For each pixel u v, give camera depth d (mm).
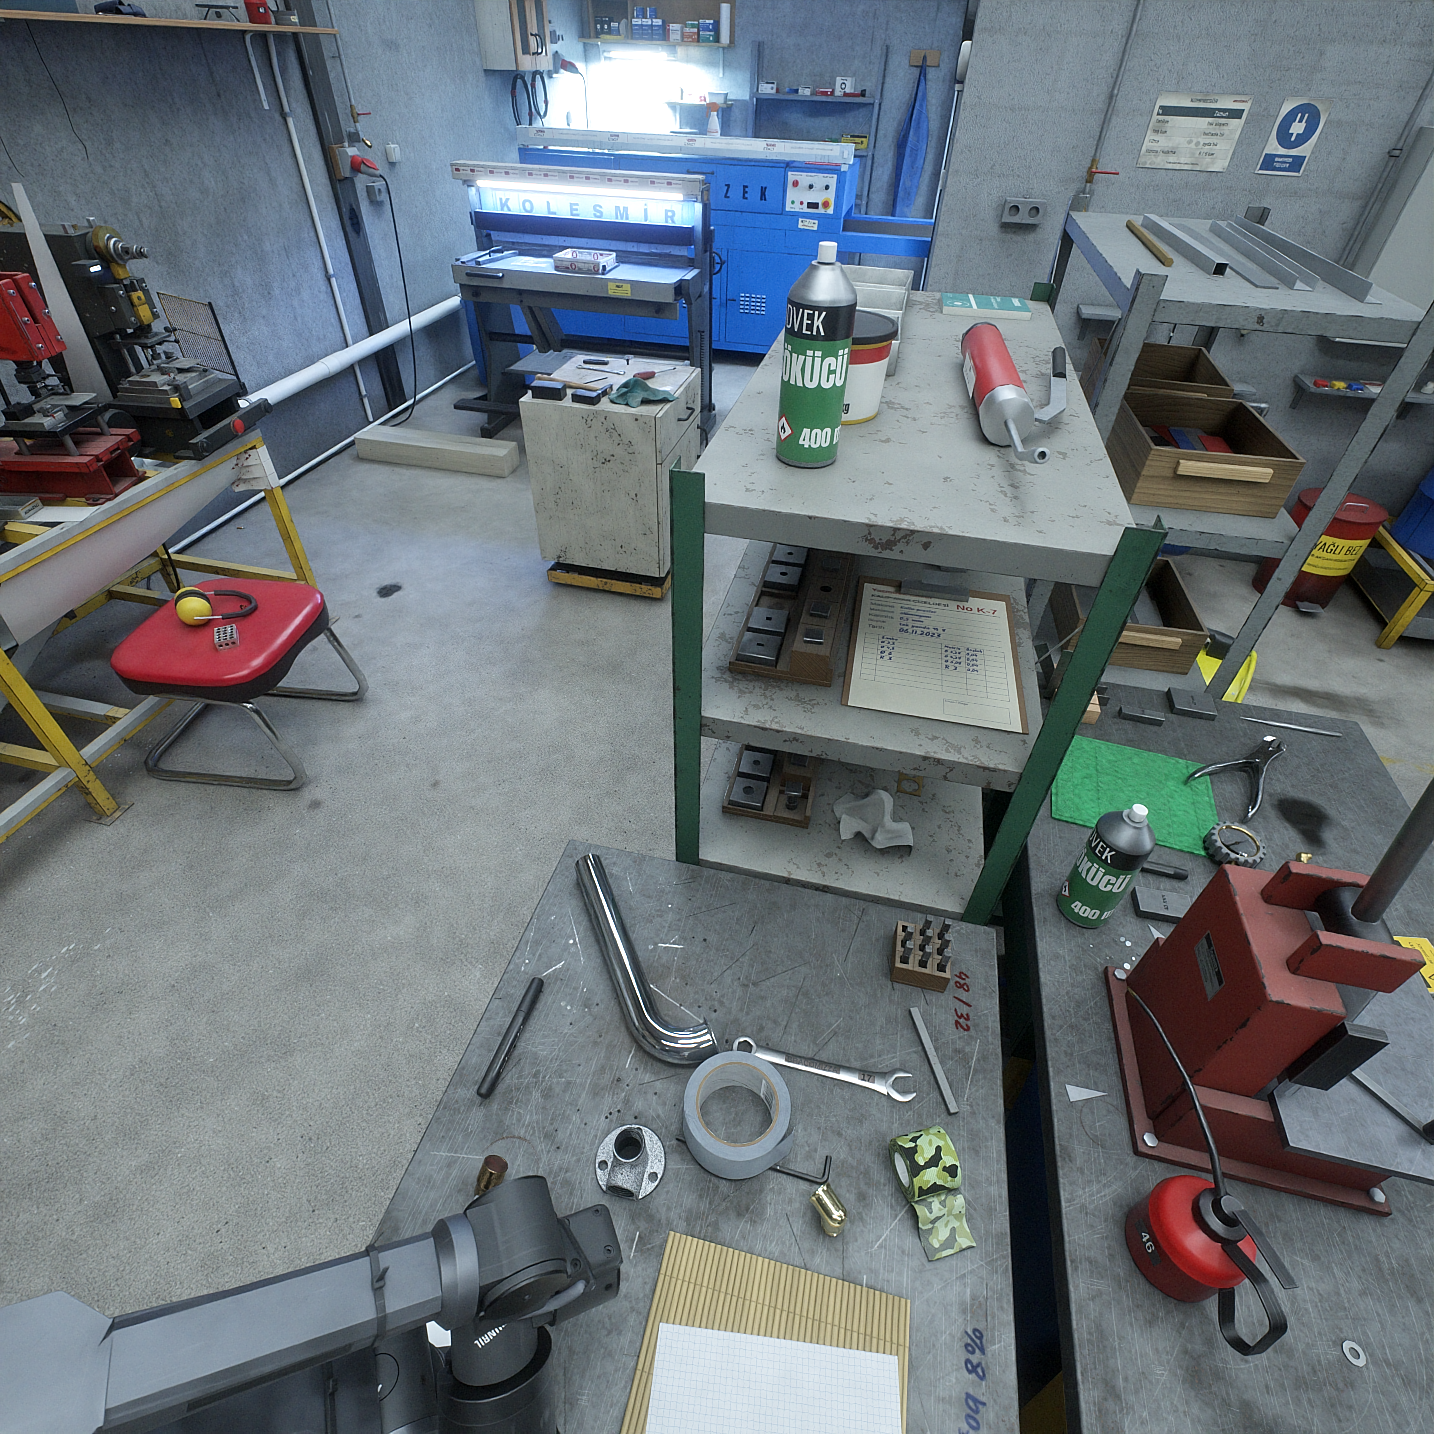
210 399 2256
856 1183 763
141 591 2698
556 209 3800
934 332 1222
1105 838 907
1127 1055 858
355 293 4083
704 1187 757
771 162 4648
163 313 3052
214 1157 1521
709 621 3010
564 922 982
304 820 2184
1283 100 2516
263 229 3445
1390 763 2498
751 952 957
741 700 943
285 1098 1609
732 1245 720
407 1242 442
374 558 3304
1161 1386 652
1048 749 827
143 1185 1480
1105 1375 657
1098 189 2772
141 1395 346
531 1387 488
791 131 6154
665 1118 805
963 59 2739
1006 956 1452
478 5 4648
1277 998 638
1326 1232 743
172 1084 1624
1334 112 2506
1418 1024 782
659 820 2222
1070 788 1185
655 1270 704
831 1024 888
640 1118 804
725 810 1167
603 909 954
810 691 961
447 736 2466
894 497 754
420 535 3470
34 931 1890
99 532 2044
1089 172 2699
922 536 707
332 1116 1585
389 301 4359
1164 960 829
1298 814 1162
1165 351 1730
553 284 3644
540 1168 765
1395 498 3192
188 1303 380
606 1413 629
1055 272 1758
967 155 2796
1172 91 2563
